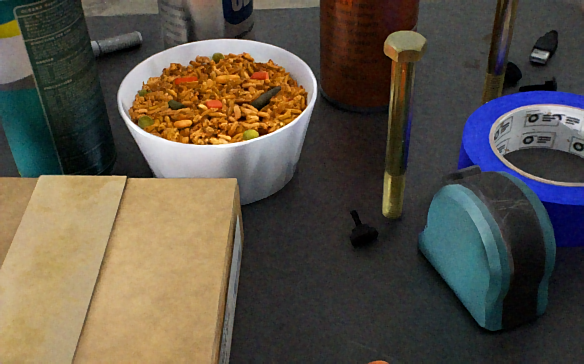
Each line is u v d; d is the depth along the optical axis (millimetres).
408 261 471
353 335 431
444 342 426
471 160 484
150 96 505
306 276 464
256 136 475
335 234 489
